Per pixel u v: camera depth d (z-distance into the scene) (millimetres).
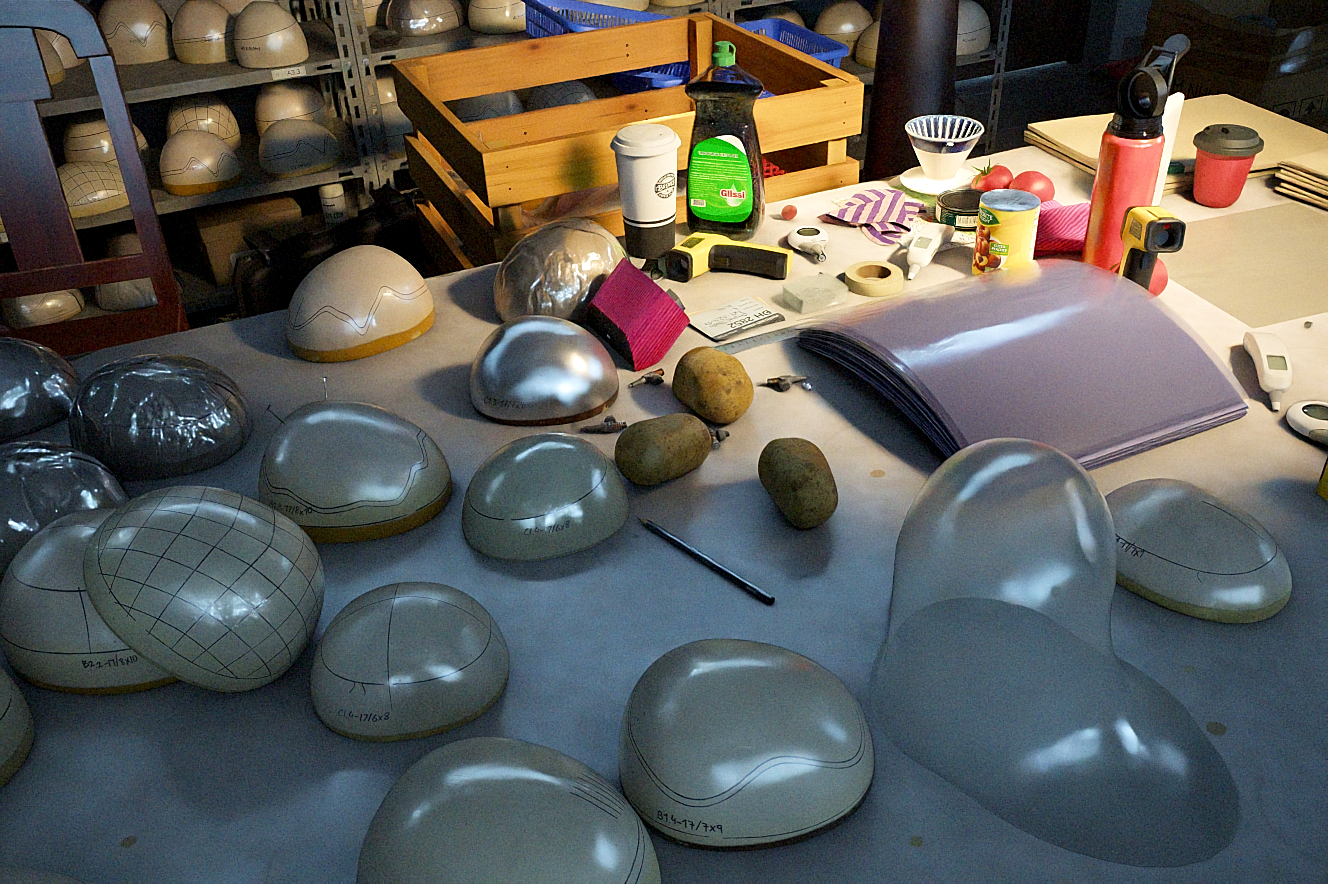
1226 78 3110
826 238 1616
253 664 902
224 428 1226
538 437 1099
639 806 811
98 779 877
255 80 2782
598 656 966
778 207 1758
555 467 1071
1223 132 1674
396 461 1100
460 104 3098
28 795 867
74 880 721
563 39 2306
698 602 1017
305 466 1084
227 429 1229
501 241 1830
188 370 1229
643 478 1124
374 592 922
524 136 2373
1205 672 923
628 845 728
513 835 694
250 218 2997
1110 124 1412
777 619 995
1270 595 961
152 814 848
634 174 1546
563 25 2367
